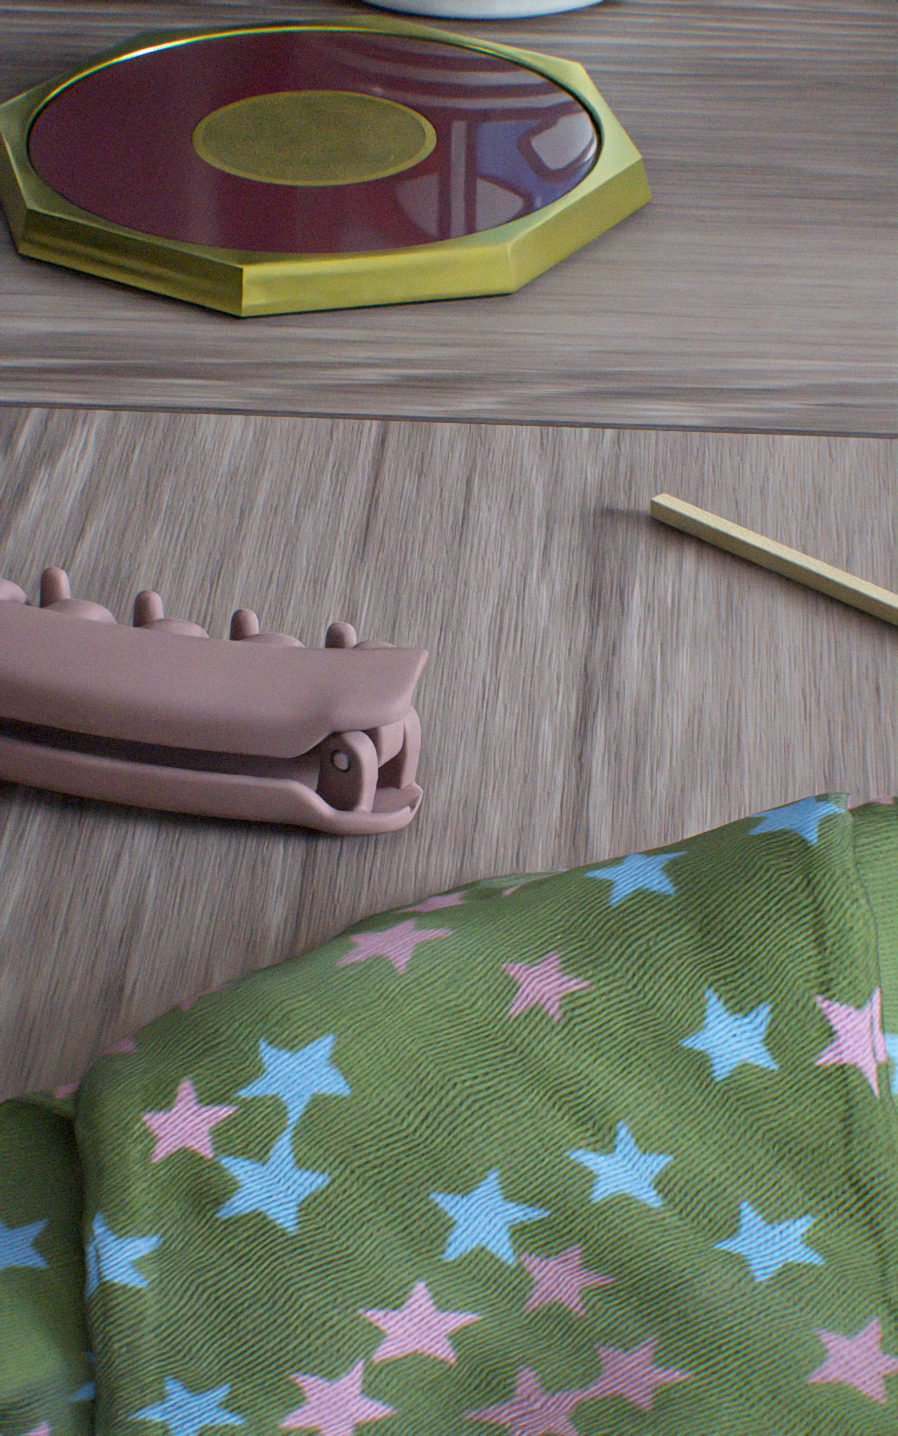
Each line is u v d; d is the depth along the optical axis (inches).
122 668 19.54
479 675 21.00
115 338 24.29
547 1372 16.04
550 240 25.01
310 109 26.47
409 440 23.20
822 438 23.26
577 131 26.17
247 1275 16.49
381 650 19.64
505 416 23.46
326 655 19.59
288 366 23.99
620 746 20.42
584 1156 16.84
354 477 22.82
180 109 26.43
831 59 28.02
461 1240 16.58
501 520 22.41
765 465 22.97
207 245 24.67
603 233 25.59
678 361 24.08
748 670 21.06
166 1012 17.56
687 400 23.65
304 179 25.53
